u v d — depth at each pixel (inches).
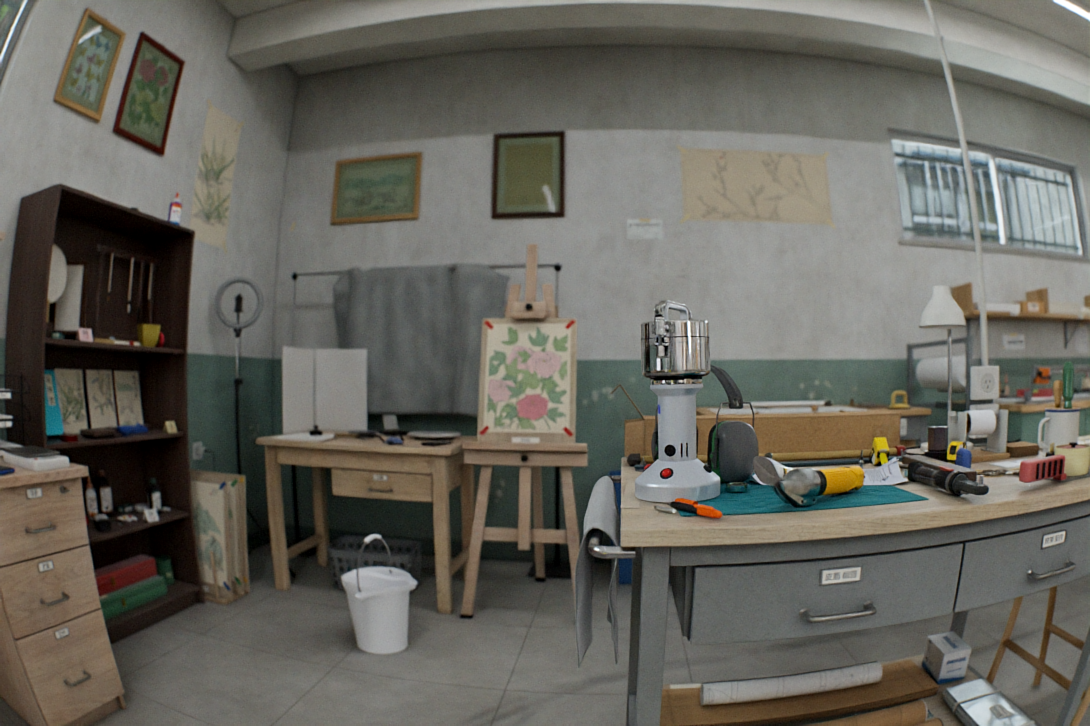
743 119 136.97
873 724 40.55
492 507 137.95
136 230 85.96
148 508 88.42
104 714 44.94
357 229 143.19
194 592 88.15
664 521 32.92
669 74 138.78
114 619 66.90
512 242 140.01
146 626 74.16
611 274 137.98
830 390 132.99
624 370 136.88
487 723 64.31
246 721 55.76
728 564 32.58
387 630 82.59
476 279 131.93
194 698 57.57
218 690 61.51
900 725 40.13
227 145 117.80
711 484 38.28
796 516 32.43
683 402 39.34
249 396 132.39
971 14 98.36
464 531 121.07
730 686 51.45
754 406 131.60
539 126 140.67
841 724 41.23
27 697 33.02
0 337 57.21
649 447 56.70
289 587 105.79
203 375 113.97
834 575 31.50
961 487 31.98
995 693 40.42
